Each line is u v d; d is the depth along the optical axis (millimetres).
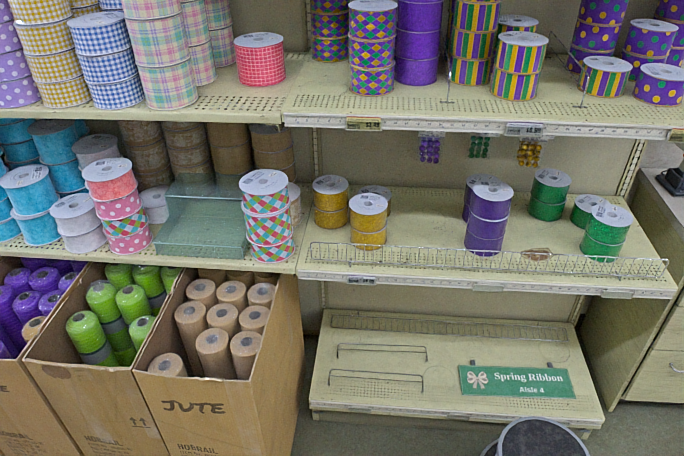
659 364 1716
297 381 1902
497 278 1367
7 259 1600
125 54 1124
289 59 1435
